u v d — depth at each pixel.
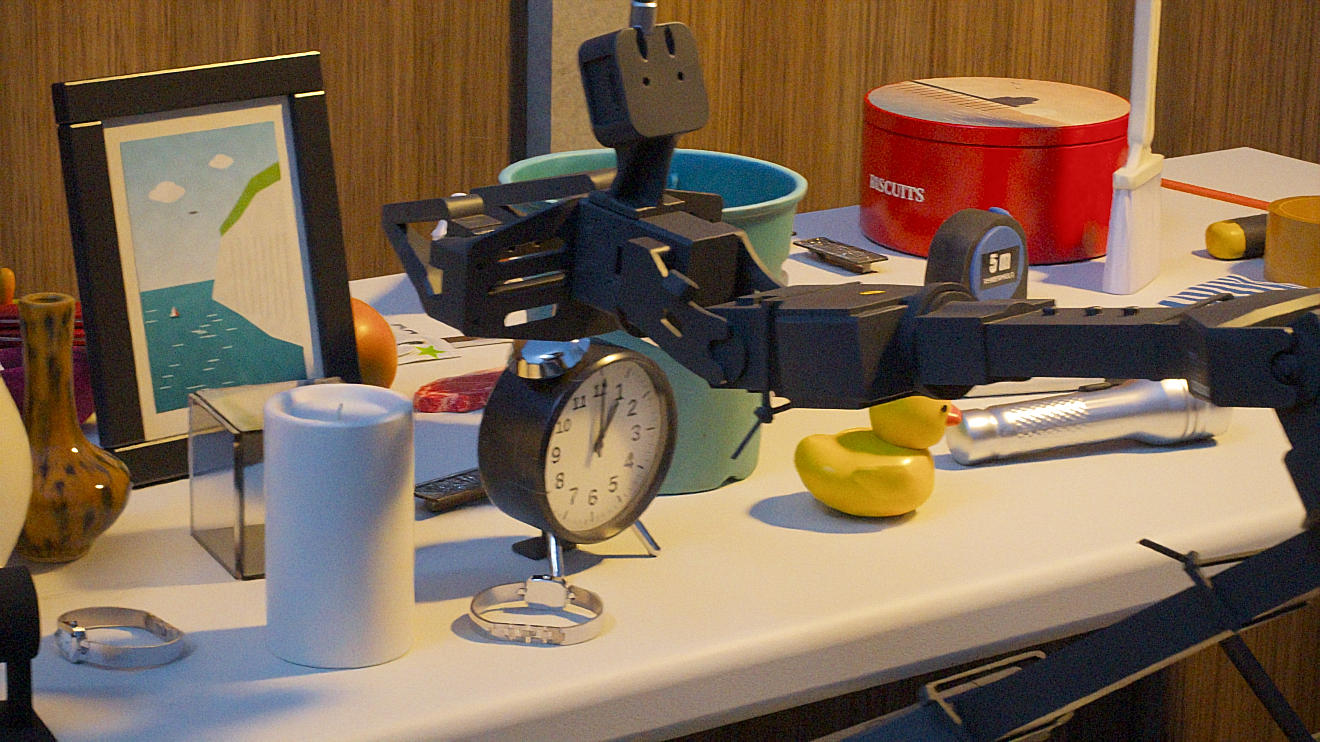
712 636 1.591
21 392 1.841
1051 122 2.306
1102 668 1.271
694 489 1.802
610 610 1.623
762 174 1.860
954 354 1.296
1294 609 1.240
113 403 1.777
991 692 1.315
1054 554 1.718
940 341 1.300
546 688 1.528
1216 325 1.174
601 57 1.411
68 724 1.467
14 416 1.560
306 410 1.551
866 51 2.591
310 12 2.289
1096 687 1.275
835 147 2.595
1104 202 2.327
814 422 1.939
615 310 1.437
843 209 2.472
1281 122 2.888
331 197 1.868
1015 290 2.184
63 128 1.763
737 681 1.589
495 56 2.386
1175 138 2.815
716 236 1.414
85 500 1.647
